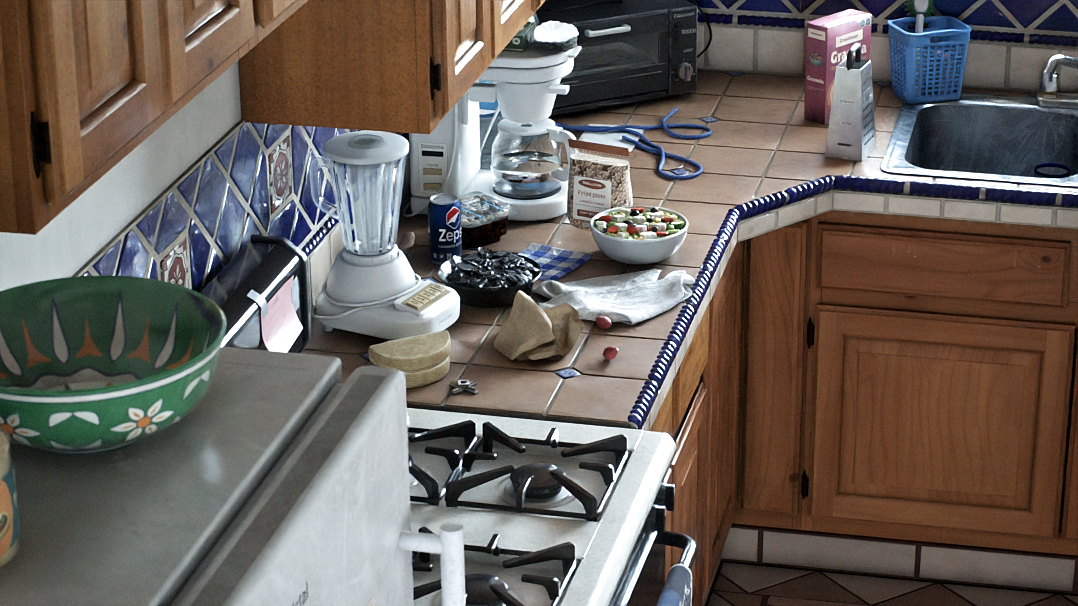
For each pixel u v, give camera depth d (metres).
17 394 2.082
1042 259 5.018
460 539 2.361
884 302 5.155
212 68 2.914
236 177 3.981
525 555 3.536
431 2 3.881
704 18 5.625
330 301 4.301
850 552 5.400
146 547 2.022
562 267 4.591
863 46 5.367
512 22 4.310
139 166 3.602
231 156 3.956
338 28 3.905
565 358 4.228
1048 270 5.024
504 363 4.212
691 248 4.689
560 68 4.724
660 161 5.120
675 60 5.462
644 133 5.300
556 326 4.286
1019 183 5.010
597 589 3.512
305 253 4.340
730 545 5.461
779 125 5.342
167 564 1.995
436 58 3.912
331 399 2.321
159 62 2.751
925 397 5.190
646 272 4.578
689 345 4.583
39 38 2.463
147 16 2.705
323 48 3.923
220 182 3.909
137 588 1.959
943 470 5.243
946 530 5.317
